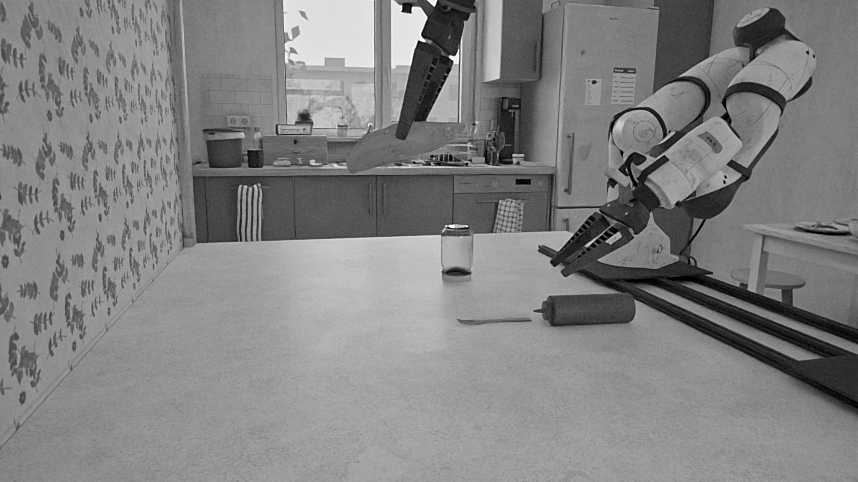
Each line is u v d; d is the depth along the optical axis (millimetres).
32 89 728
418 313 1101
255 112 3445
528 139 3724
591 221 1075
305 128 3325
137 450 620
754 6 3151
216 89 3368
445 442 645
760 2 3110
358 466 597
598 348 933
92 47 957
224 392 760
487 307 1144
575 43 3193
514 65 3442
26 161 706
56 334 777
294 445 635
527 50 3445
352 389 774
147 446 629
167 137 1520
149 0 1366
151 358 870
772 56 1114
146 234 1271
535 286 1305
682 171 981
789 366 807
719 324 1057
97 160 965
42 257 742
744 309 1084
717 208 1067
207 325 1019
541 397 757
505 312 1114
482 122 3810
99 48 993
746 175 1087
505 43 3404
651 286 1316
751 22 1196
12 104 674
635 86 3332
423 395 759
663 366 863
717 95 1308
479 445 639
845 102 2652
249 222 2941
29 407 692
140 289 1207
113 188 1047
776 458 619
